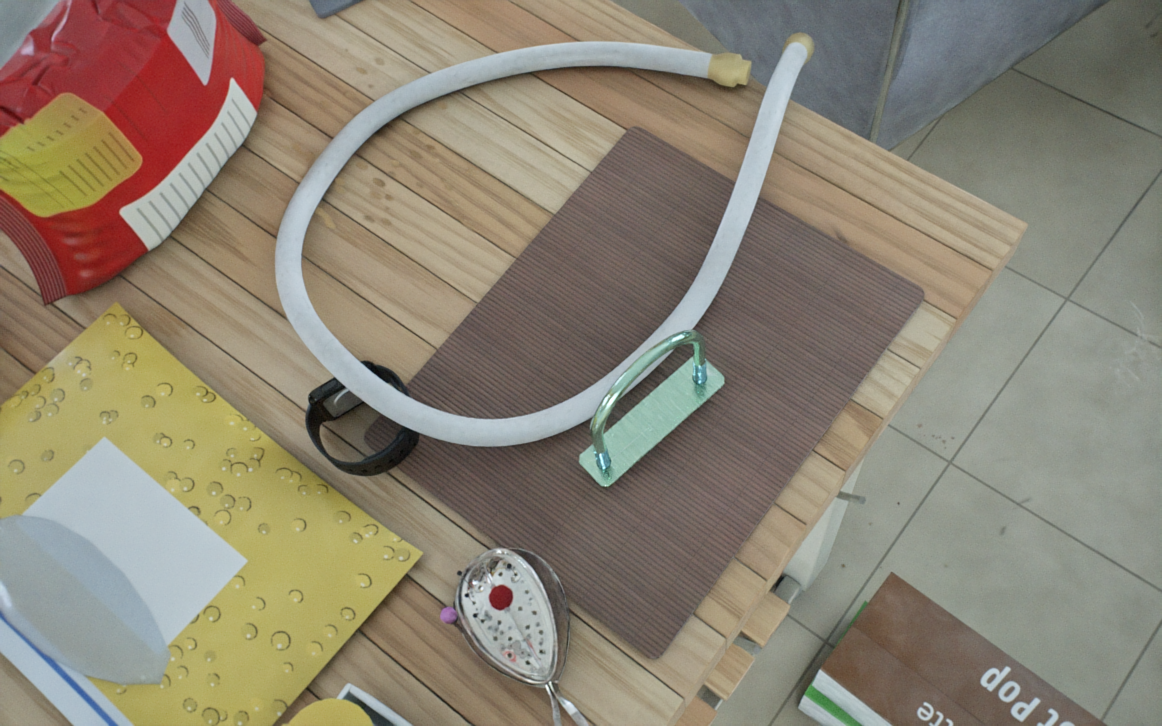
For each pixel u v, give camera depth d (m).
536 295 0.731
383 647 0.655
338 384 0.682
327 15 0.840
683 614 0.642
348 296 0.748
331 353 0.671
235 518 0.673
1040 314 1.668
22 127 0.657
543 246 0.744
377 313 0.741
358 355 0.731
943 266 0.717
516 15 0.827
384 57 0.823
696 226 0.739
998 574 1.529
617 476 0.660
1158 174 1.739
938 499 1.575
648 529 0.663
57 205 0.691
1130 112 1.784
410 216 0.768
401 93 0.789
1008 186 1.755
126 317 0.747
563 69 0.804
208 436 0.698
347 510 0.678
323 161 0.772
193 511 0.677
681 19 1.939
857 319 0.703
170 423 0.703
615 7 0.821
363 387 0.662
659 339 0.693
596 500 0.673
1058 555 1.532
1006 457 1.590
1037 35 1.429
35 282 0.774
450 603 0.661
